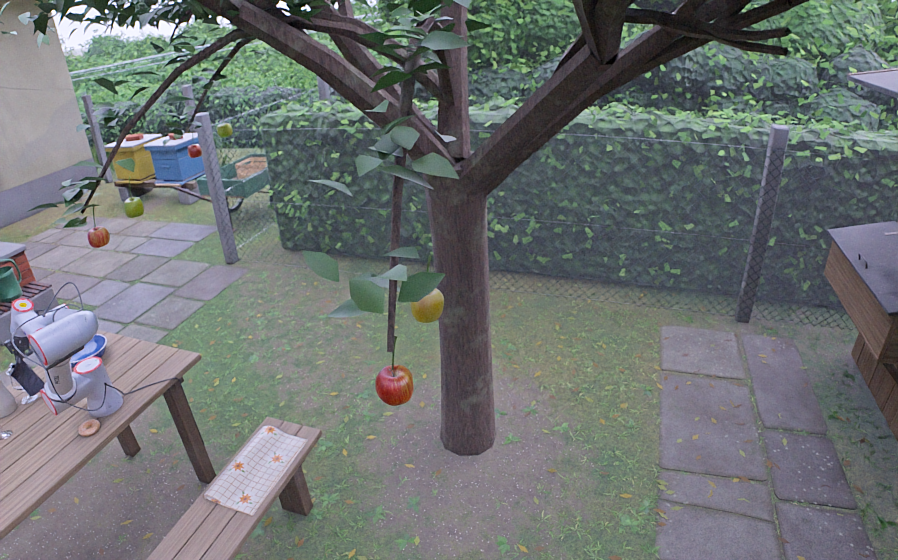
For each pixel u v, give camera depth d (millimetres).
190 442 2514
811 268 3730
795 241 3649
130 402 2119
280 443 2313
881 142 3229
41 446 1881
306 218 4963
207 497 2040
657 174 3813
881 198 3347
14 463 1801
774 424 2815
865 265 2511
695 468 2601
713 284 4046
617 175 3913
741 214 3737
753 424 2833
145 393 2172
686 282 4112
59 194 7297
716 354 3430
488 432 2821
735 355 3403
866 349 3060
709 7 1823
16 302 1900
